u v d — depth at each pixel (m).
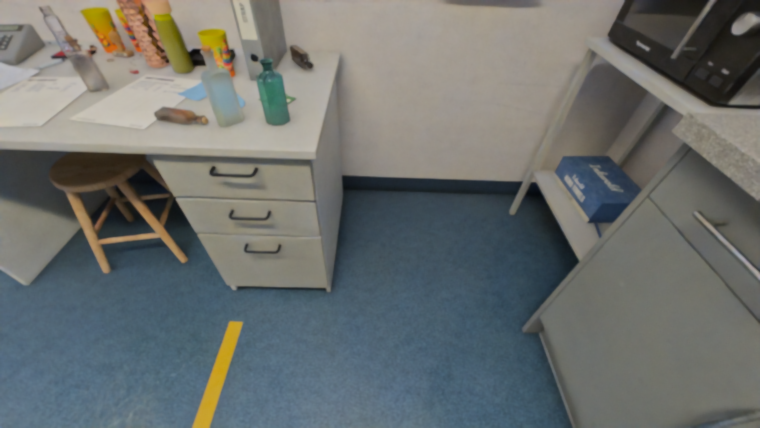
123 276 1.309
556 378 1.085
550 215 1.667
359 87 1.331
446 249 1.478
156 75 0.998
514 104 1.383
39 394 0.999
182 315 1.201
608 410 0.770
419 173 1.668
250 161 0.789
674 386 0.607
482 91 1.341
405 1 1.105
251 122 0.820
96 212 1.556
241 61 1.105
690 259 0.584
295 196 0.876
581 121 1.441
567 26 1.160
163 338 1.137
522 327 1.209
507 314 1.256
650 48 0.866
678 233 0.609
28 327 1.146
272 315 1.215
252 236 1.006
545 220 1.639
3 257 1.174
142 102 0.866
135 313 1.199
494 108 1.397
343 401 1.019
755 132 0.516
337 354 1.122
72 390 1.010
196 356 1.098
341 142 1.530
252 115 0.845
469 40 1.196
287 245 1.038
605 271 0.794
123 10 0.911
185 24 1.161
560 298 0.976
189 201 0.892
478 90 1.338
